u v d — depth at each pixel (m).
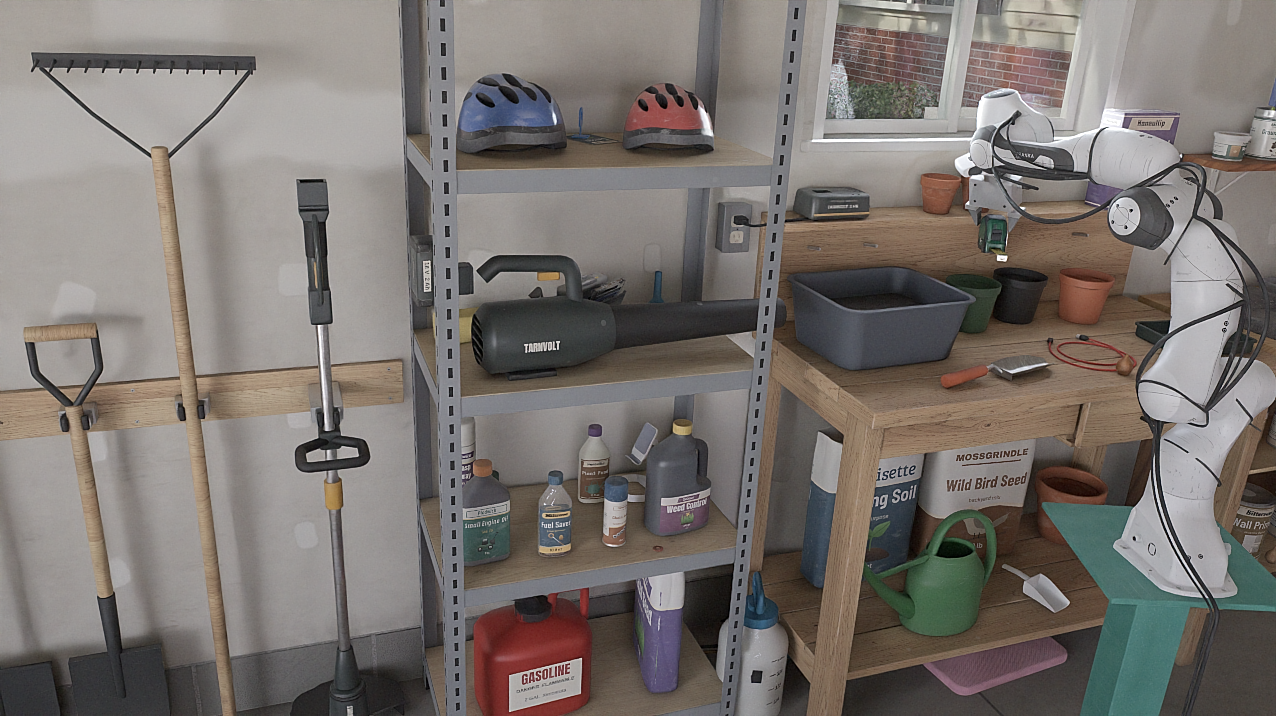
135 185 1.914
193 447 2.044
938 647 2.395
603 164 1.818
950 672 2.612
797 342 2.365
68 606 2.161
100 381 2.019
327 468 1.925
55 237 1.898
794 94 1.865
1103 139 1.896
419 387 2.243
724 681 2.337
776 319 2.141
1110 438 2.284
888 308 2.153
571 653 2.231
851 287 2.434
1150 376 1.745
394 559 2.392
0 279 1.892
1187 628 2.690
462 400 1.858
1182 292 1.749
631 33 2.137
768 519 2.744
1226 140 2.689
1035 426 2.216
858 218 2.368
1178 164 1.801
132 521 2.143
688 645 2.551
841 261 2.500
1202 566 1.759
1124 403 2.258
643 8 2.126
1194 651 2.721
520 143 1.796
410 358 2.226
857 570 2.179
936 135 2.538
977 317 2.467
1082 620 2.526
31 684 2.110
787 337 2.395
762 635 2.367
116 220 1.924
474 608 2.519
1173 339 1.759
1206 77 2.718
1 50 1.764
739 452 2.629
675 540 2.222
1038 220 1.922
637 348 2.140
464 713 2.113
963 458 2.627
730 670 2.331
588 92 2.150
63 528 2.098
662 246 2.340
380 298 2.155
